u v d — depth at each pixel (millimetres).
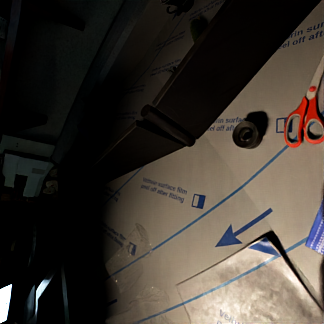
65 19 647
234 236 394
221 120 488
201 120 482
